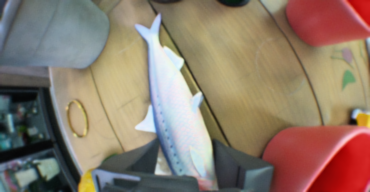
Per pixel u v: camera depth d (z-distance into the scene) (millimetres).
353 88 113
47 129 1035
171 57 145
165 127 130
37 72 1111
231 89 146
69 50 117
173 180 63
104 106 173
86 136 182
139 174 63
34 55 78
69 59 129
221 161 110
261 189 68
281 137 118
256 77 142
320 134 67
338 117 121
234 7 142
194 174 116
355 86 112
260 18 137
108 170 62
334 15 55
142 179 61
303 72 131
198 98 126
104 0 172
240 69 144
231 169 87
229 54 145
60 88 192
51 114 1188
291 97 135
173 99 128
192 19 150
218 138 150
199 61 151
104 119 173
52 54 99
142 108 163
